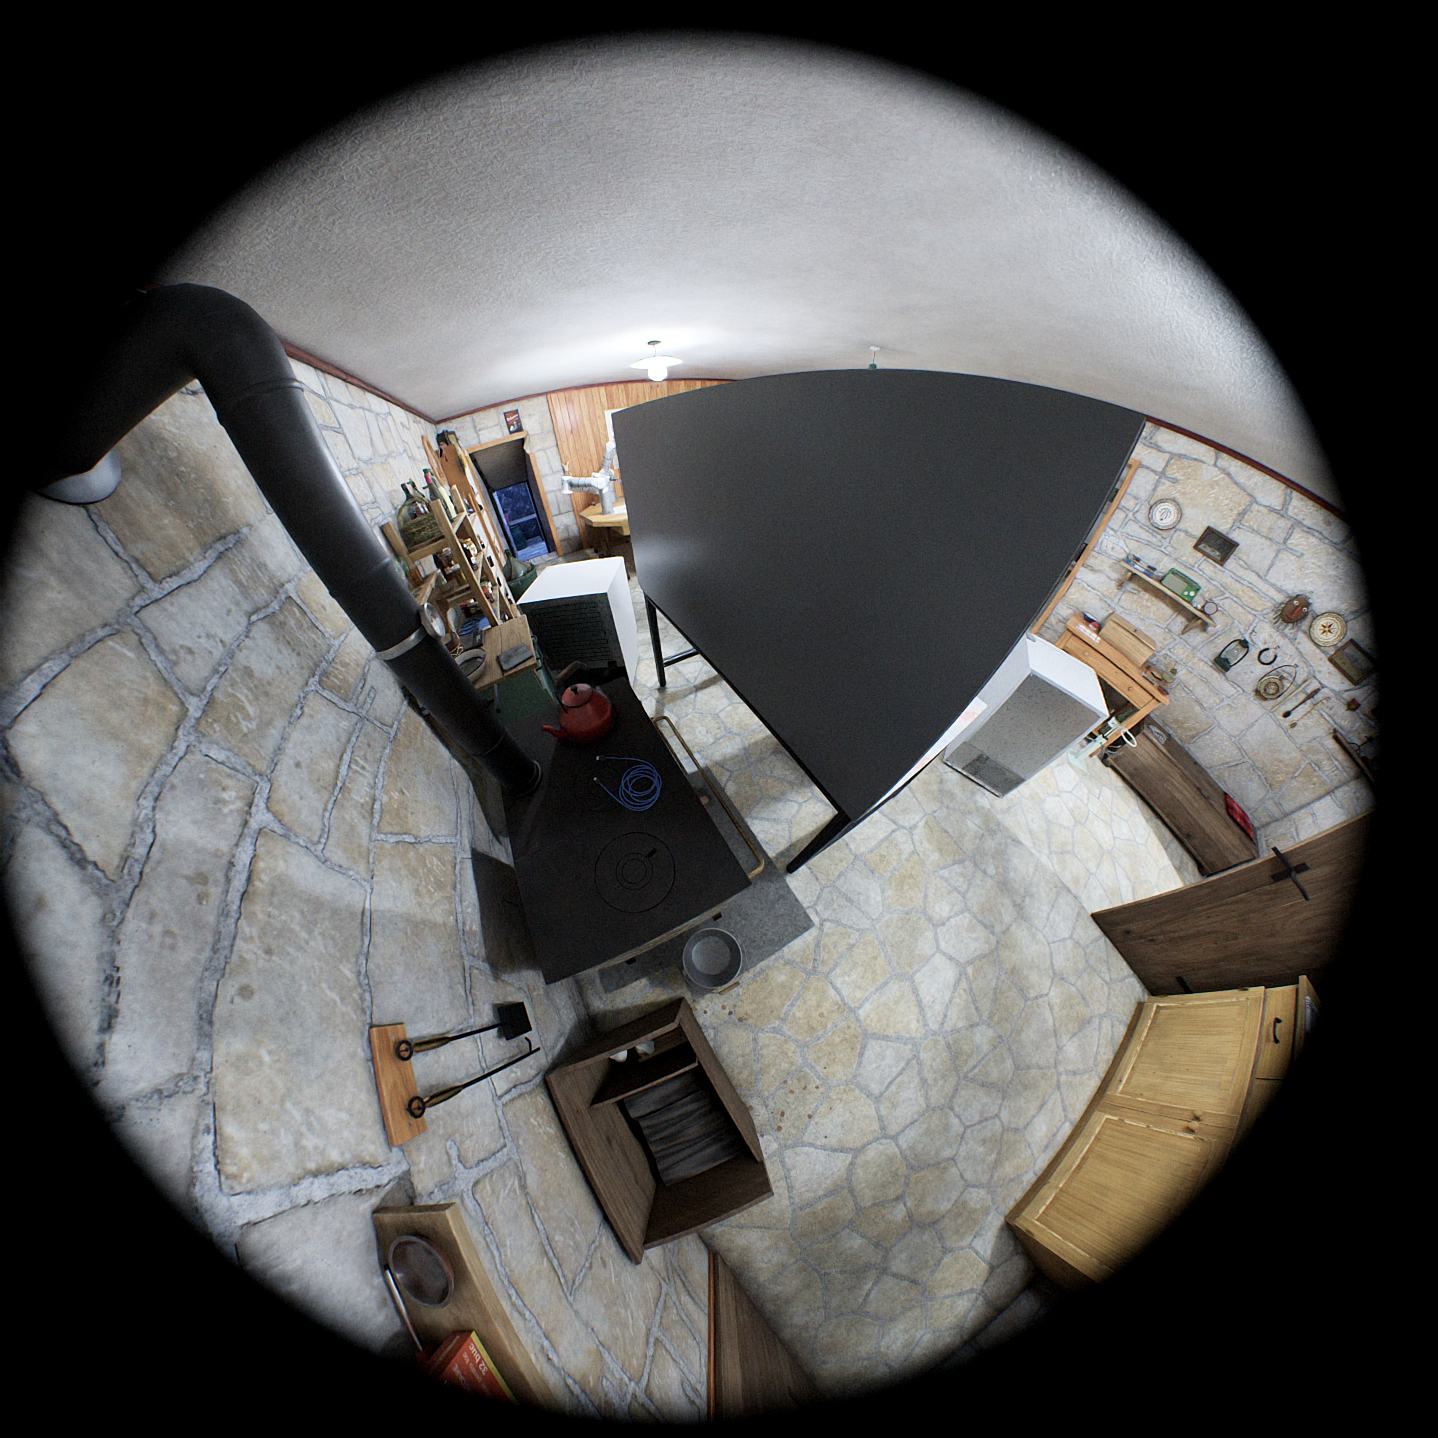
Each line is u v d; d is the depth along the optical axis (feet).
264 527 1.198
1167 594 2.838
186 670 0.653
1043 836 4.141
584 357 5.469
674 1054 2.724
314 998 0.783
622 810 2.755
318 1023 0.724
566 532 13.624
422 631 1.541
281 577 1.390
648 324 3.890
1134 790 4.106
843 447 1.195
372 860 1.681
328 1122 0.447
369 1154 0.476
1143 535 2.886
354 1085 0.672
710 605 3.357
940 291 1.619
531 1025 2.310
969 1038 2.552
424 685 1.687
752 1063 2.945
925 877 4.212
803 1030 3.142
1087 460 0.420
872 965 3.546
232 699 0.920
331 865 1.314
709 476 2.269
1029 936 3.180
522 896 2.286
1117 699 4.662
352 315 1.138
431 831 2.569
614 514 9.906
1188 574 2.207
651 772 2.988
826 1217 1.426
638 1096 2.360
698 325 4.108
